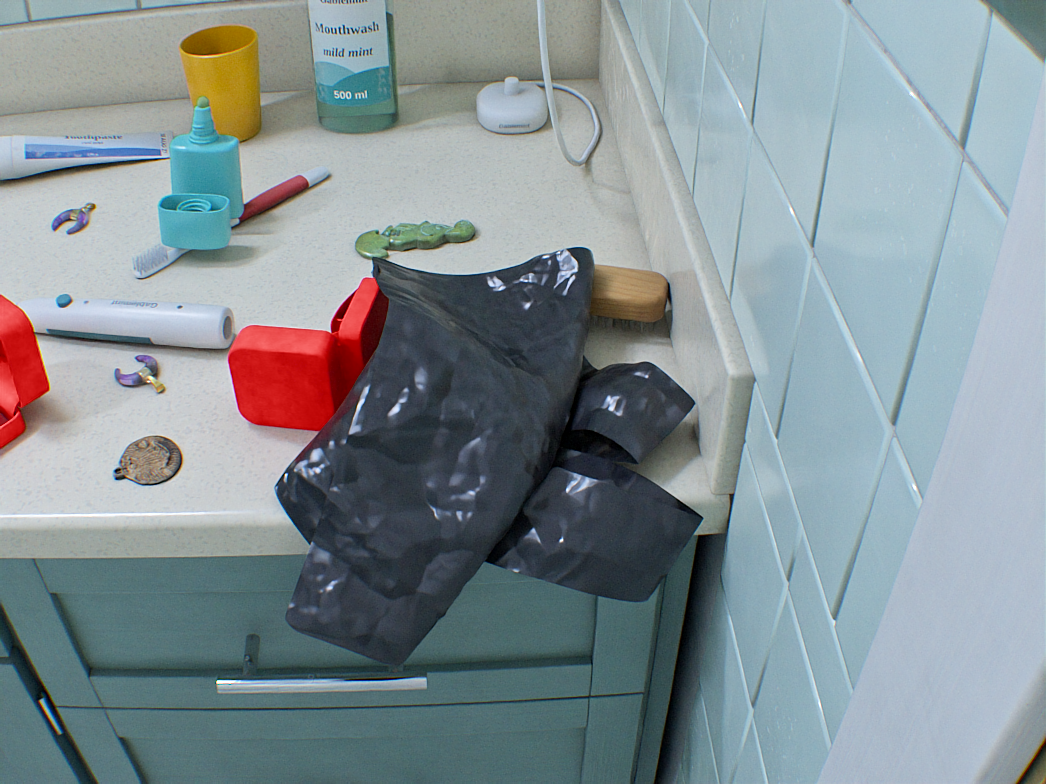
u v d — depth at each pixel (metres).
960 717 0.302
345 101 0.950
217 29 0.952
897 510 0.383
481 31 1.016
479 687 0.785
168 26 0.986
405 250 0.833
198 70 0.911
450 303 0.709
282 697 0.781
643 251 0.832
